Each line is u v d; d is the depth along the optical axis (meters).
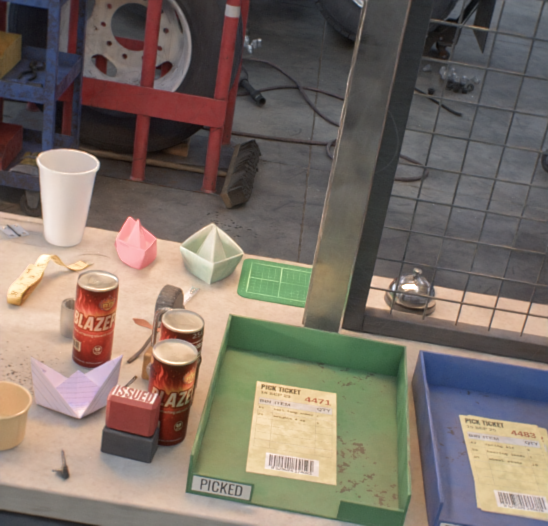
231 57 4.150
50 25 3.561
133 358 1.376
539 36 8.043
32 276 1.484
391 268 4.056
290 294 1.607
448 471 1.271
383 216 1.454
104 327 1.319
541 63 7.304
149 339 1.430
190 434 1.261
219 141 4.308
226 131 4.895
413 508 1.205
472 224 4.570
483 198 4.870
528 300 4.001
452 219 4.583
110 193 4.252
